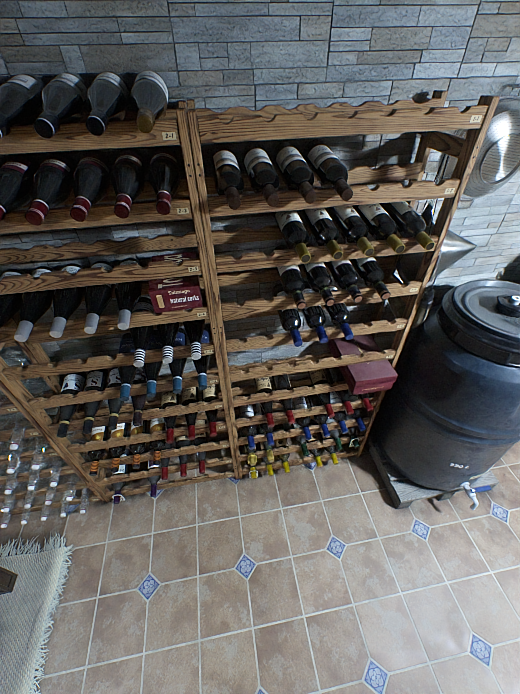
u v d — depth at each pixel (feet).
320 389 4.511
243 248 3.807
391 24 2.682
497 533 5.177
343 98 2.976
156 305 3.124
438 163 3.535
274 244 3.841
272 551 5.044
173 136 2.232
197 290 3.107
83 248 3.235
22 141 2.109
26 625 4.410
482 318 3.736
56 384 4.439
